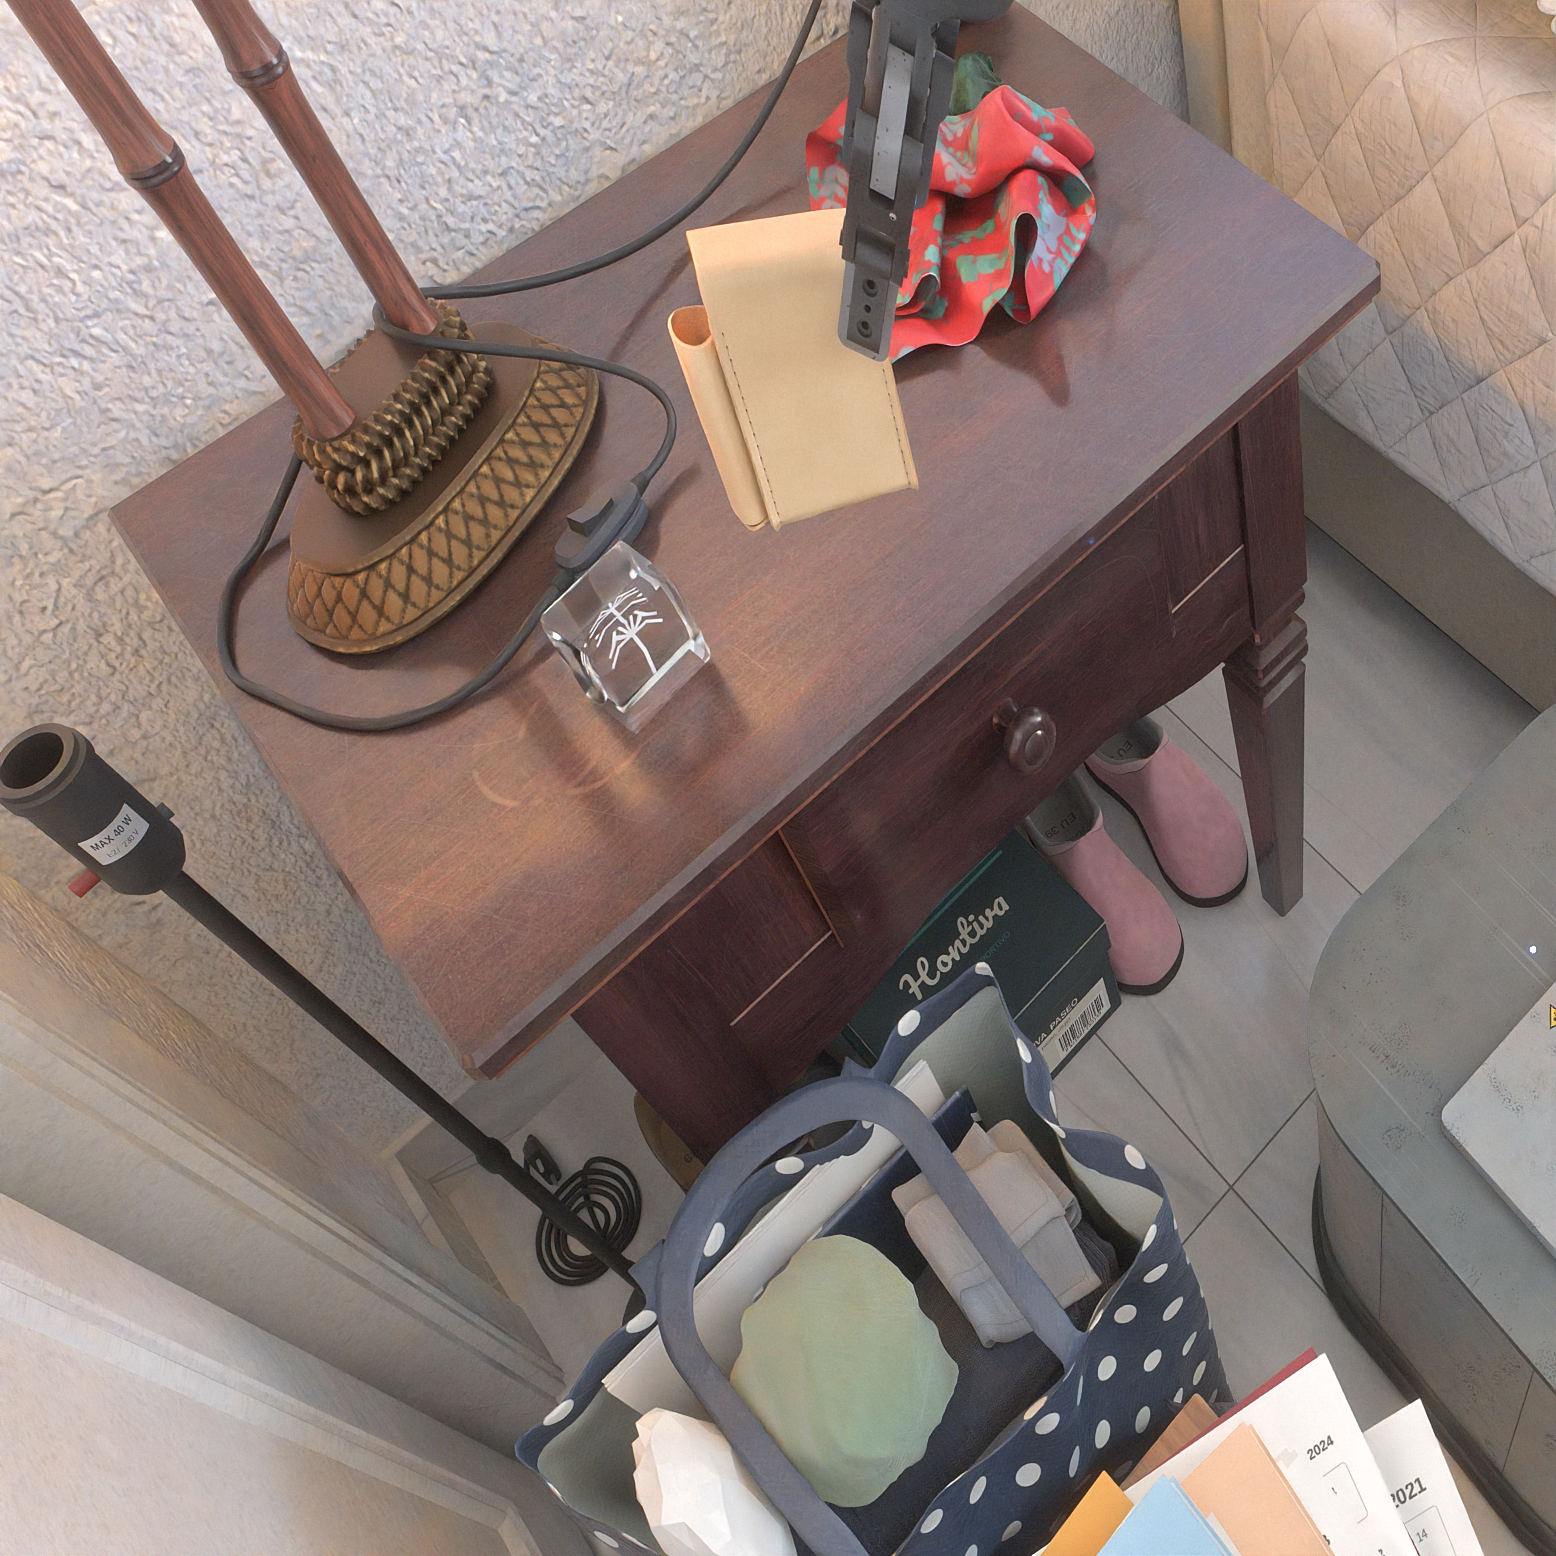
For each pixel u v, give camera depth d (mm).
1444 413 1144
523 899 633
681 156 876
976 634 705
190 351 772
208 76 718
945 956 1159
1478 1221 850
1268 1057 1249
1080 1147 753
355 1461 793
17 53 661
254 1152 845
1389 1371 1100
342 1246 888
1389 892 956
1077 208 824
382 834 651
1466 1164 867
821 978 820
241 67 593
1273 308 798
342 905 1009
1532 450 1088
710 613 706
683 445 761
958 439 757
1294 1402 653
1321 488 1383
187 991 953
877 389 561
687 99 908
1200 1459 642
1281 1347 1133
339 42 753
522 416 732
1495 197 968
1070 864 1256
